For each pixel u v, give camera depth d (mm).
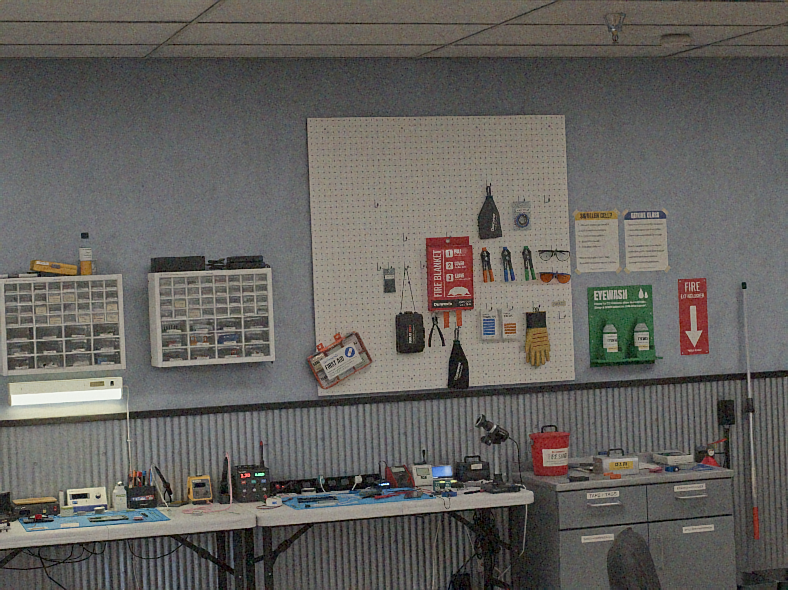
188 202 7494
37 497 7279
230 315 7435
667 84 8191
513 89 7953
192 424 7478
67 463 7317
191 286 7330
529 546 7729
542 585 7604
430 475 7661
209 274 7350
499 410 7918
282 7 6186
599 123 8085
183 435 7468
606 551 7477
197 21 6403
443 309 7783
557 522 7428
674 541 7576
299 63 7644
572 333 8023
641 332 8067
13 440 7252
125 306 7412
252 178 7580
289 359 7632
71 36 6706
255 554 7560
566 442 7709
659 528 7554
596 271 8081
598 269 8084
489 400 7896
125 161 7411
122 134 7407
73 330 7325
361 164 7711
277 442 7596
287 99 7628
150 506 7278
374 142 7729
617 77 8112
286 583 7608
